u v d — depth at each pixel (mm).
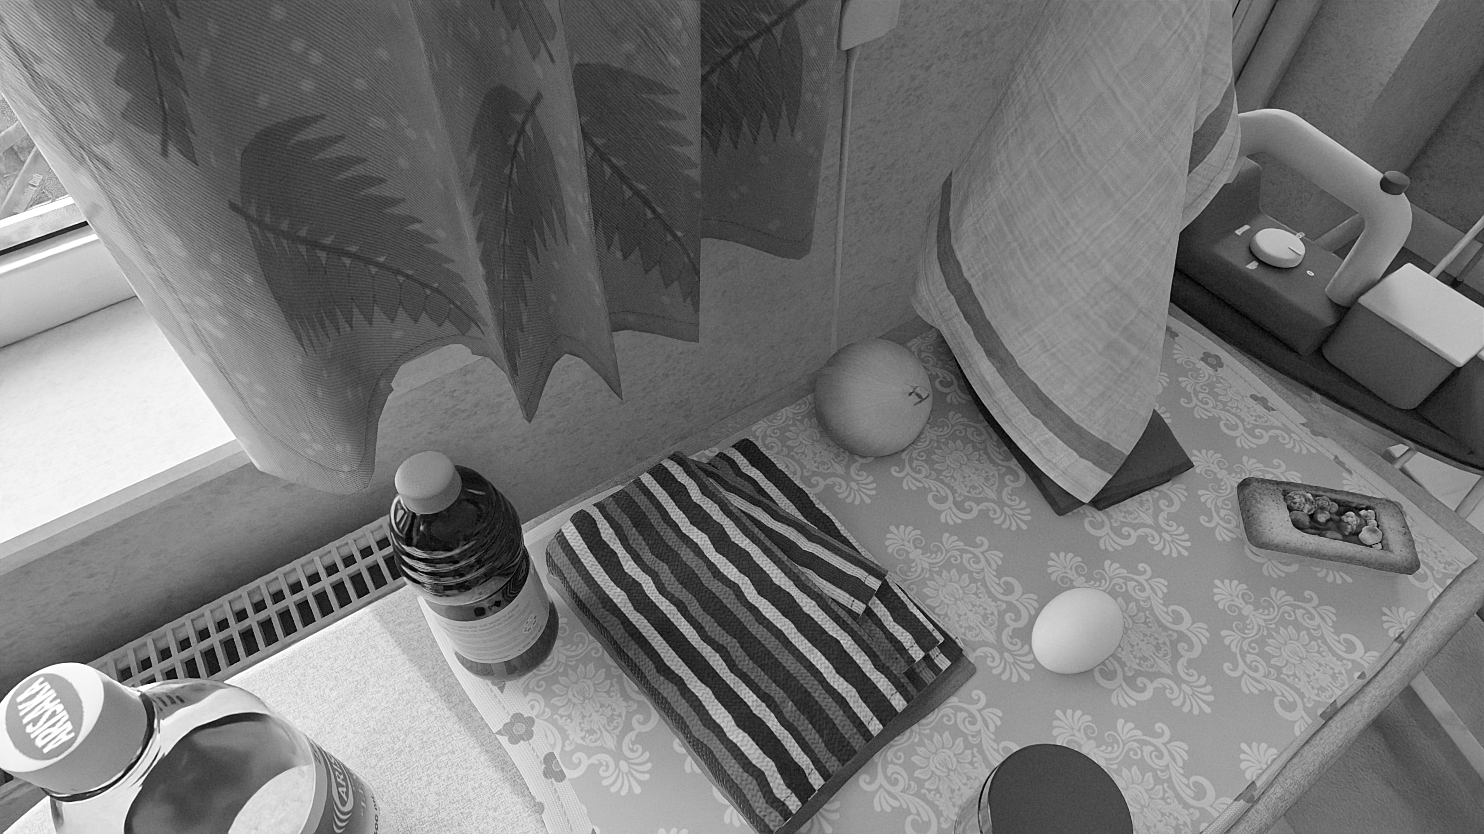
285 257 431
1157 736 437
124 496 508
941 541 510
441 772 427
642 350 767
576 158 421
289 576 641
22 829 407
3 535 486
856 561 485
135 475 514
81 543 559
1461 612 485
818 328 916
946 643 463
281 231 432
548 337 567
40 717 225
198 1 354
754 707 424
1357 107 1509
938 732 439
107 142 323
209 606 620
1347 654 465
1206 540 511
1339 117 1543
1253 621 478
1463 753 1145
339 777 337
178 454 524
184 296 395
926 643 459
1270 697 450
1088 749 433
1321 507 498
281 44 397
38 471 515
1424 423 566
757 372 905
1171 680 456
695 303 571
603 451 840
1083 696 451
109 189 347
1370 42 1444
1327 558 484
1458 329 537
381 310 533
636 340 753
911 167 814
